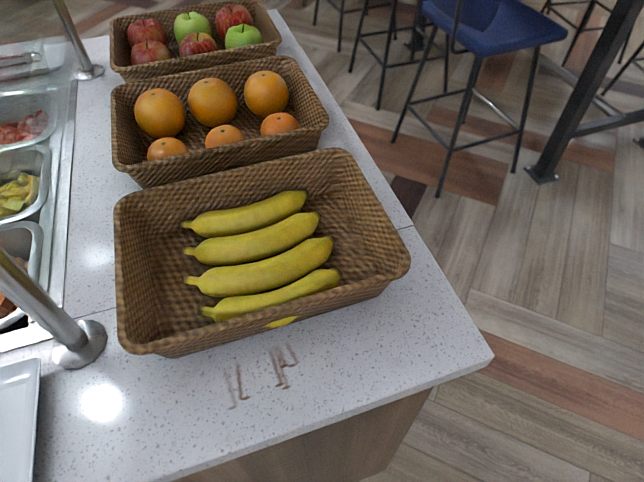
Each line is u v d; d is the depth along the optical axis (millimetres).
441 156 1986
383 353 458
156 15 849
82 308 494
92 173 643
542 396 1276
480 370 1330
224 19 823
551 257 1609
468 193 1829
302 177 576
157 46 750
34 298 375
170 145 606
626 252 1623
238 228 536
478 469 1151
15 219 573
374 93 2325
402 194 1827
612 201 1797
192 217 558
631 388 1288
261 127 649
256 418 415
